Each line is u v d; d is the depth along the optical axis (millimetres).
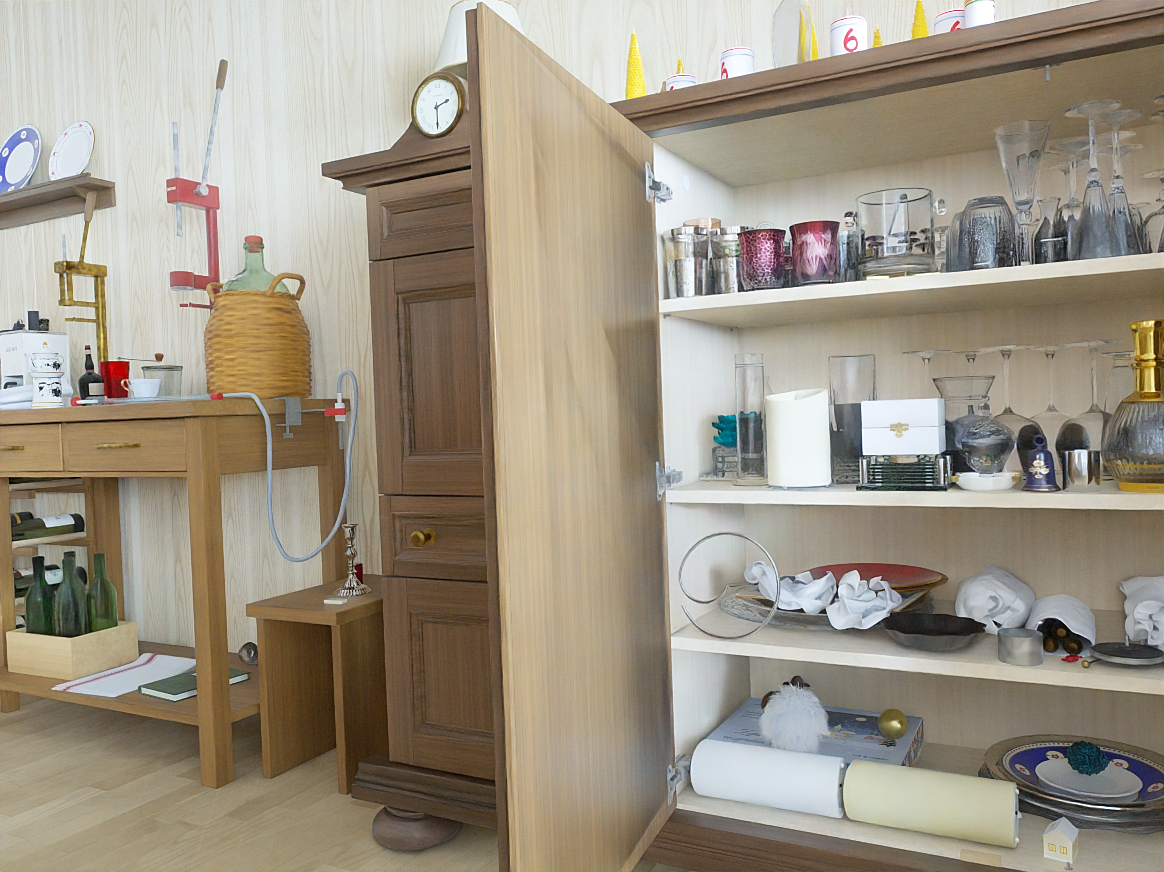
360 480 2432
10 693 2660
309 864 1686
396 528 1751
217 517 2065
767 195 1867
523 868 1007
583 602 1182
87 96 2896
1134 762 1519
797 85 1343
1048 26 1185
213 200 2536
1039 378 1649
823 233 1403
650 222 1478
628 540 1343
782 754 1492
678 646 1530
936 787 1367
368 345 2403
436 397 1707
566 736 1122
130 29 2791
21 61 3047
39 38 2998
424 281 1696
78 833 1850
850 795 1412
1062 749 1586
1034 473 1294
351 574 2155
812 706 1559
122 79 2816
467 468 1666
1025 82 1319
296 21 2479
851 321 1798
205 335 2282
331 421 2388
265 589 2609
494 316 980
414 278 1706
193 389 2718
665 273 1571
